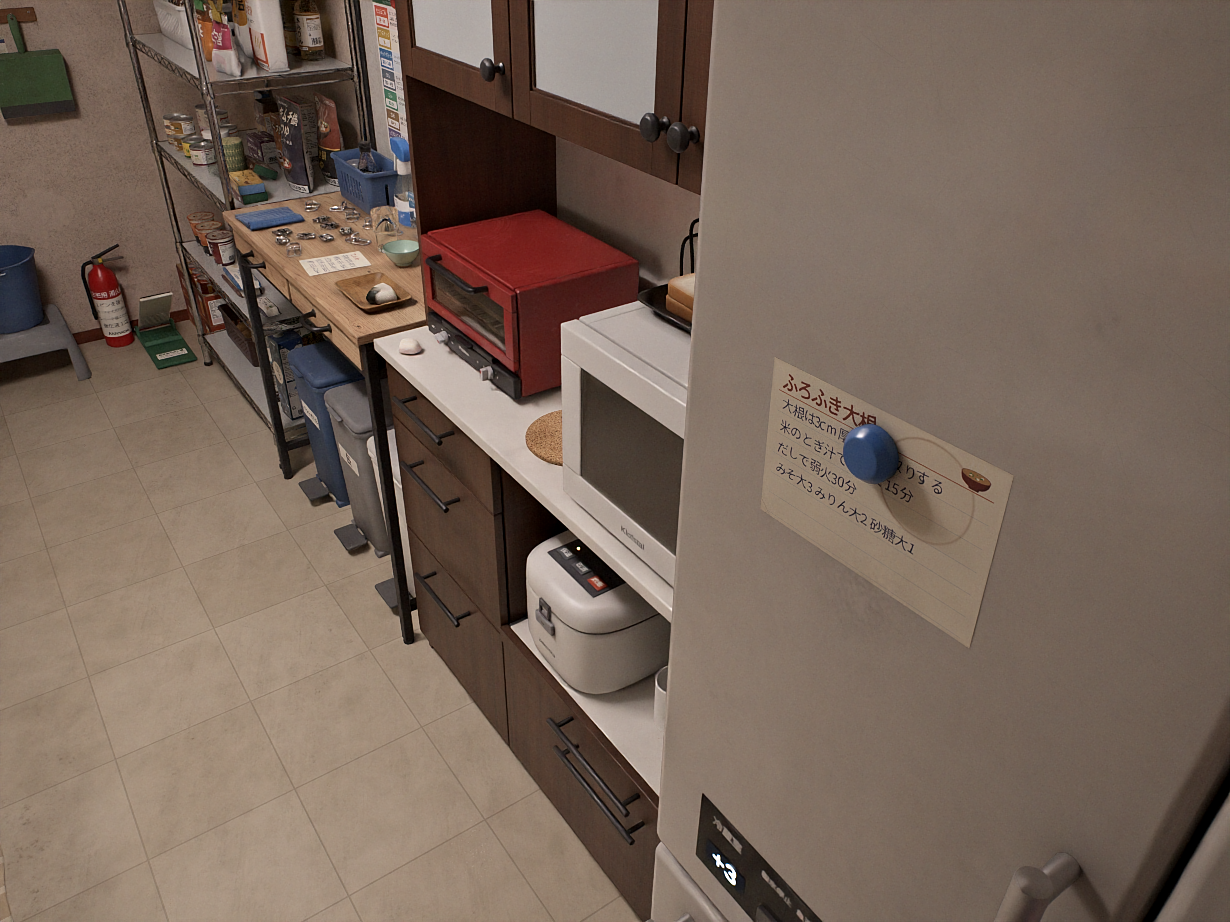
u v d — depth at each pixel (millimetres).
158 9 2966
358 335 1933
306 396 2774
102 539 2759
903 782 530
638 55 1158
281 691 2278
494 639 1930
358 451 2500
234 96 3737
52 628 2445
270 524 2832
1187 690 370
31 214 3514
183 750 2125
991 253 382
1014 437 400
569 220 1988
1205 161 307
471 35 1474
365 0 2462
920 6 374
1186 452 341
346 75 2783
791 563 553
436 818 1988
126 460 3110
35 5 3236
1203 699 365
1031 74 346
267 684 2296
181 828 1957
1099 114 330
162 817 1979
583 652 1635
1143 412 350
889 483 468
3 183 3418
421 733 2178
